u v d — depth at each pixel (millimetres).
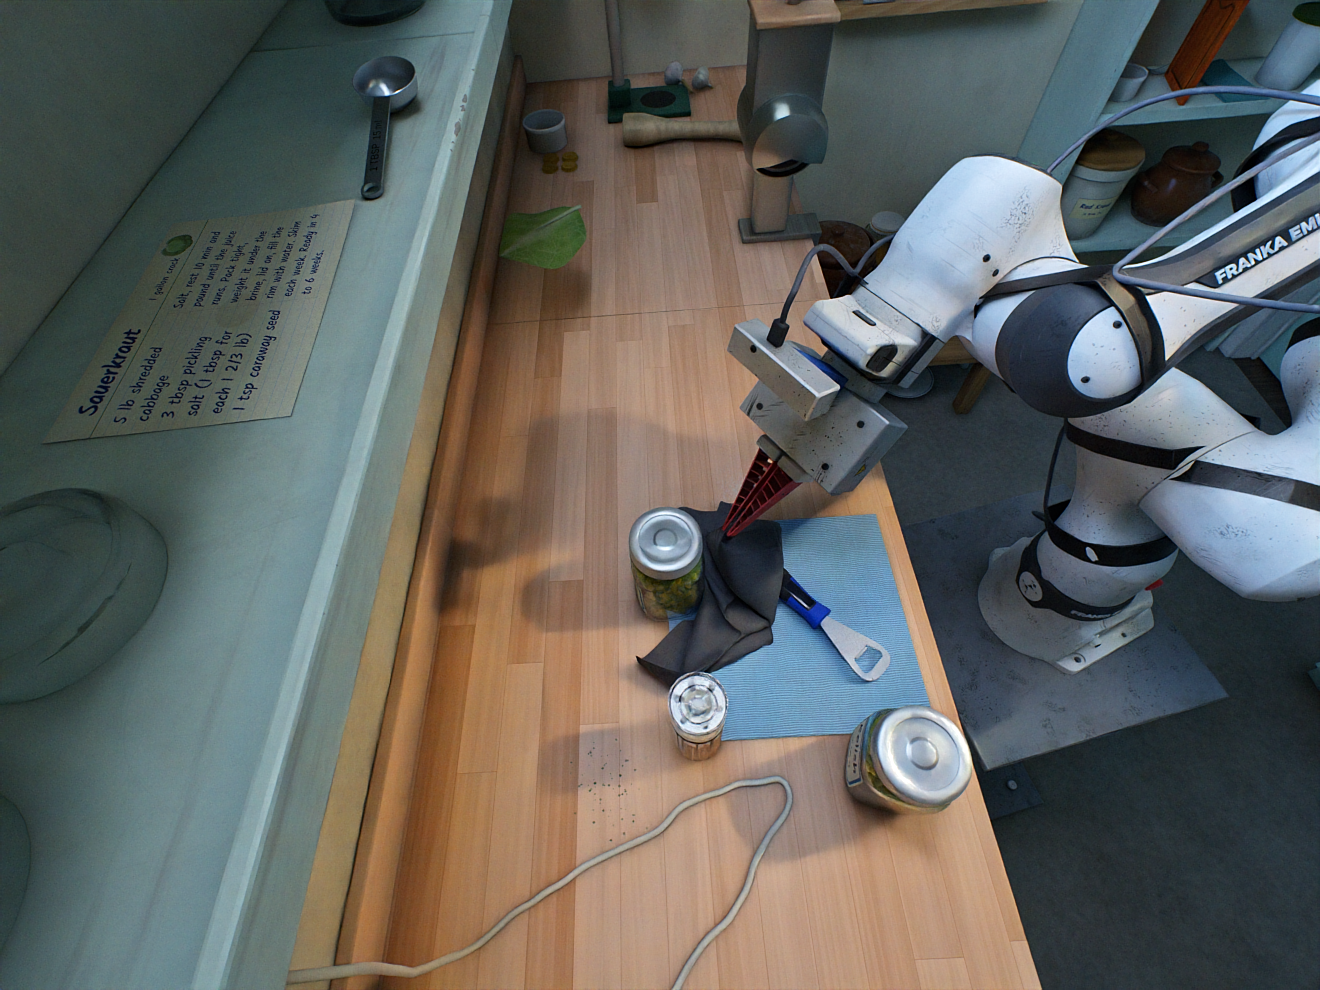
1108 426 580
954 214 445
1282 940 1178
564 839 576
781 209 1021
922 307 468
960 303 471
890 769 475
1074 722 759
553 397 890
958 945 515
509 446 844
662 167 1217
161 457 237
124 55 346
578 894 551
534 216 915
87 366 269
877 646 643
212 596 202
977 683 791
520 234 871
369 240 310
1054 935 1202
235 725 178
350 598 201
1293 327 1864
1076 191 1559
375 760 569
